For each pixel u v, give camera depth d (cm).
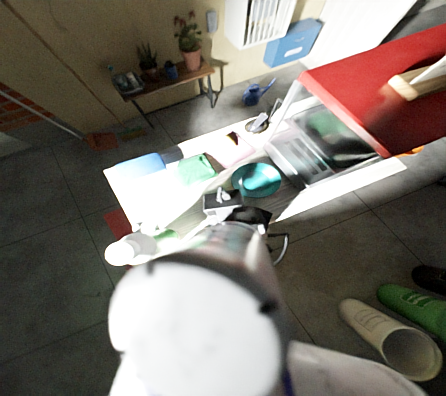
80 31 95.4
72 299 126.1
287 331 6.7
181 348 7.3
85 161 157.4
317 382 11.3
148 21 102.5
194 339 7.2
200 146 68.5
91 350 117.1
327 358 13.4
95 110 145.8
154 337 7.6
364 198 140.0
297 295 122.3
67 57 104.3
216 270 7.3
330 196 61.2
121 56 114.6
